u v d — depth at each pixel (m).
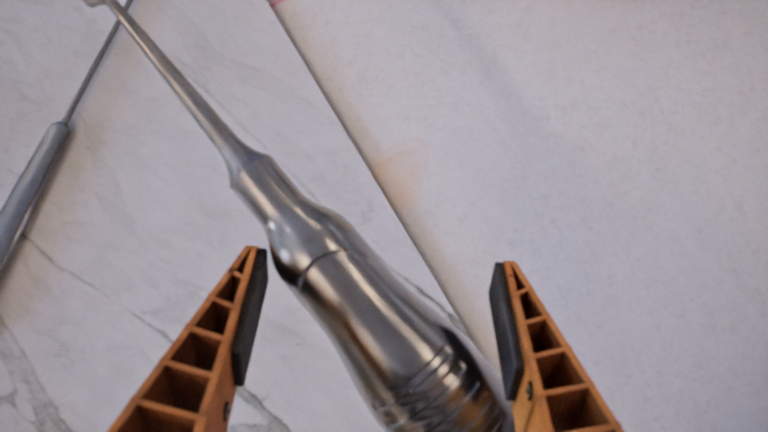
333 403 0.263
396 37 0.299
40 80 0.303
